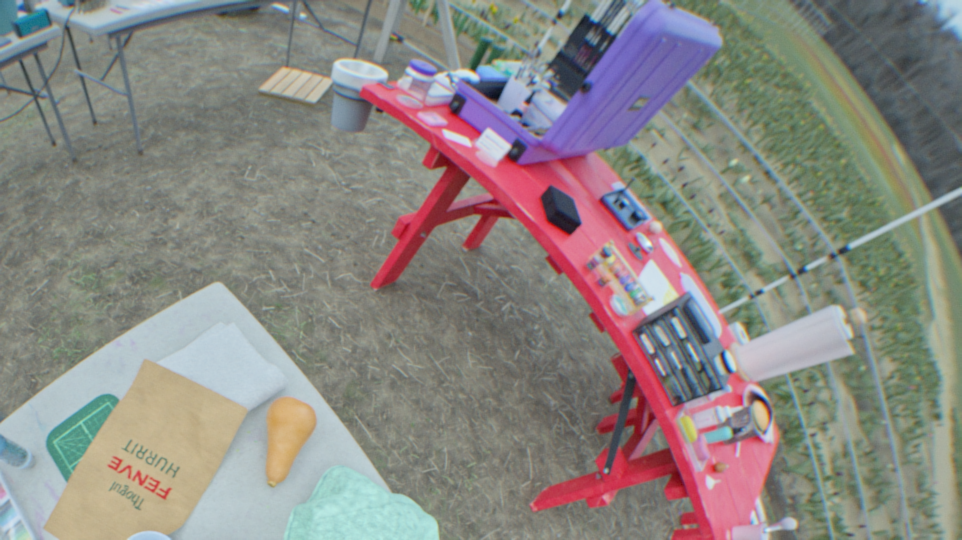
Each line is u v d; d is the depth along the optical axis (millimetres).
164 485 499
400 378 1271
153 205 1320
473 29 1403
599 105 298
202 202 1323
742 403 520
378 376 1271
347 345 1278
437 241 1315
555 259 567
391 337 1281
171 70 1421
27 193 1342
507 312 1294
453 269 1305
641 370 529
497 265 1311
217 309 518
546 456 1256
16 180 1351
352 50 1457
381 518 412
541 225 539
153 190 1330
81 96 1407
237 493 503
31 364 1279
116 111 1386
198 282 1295
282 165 1341
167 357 490
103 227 1317
